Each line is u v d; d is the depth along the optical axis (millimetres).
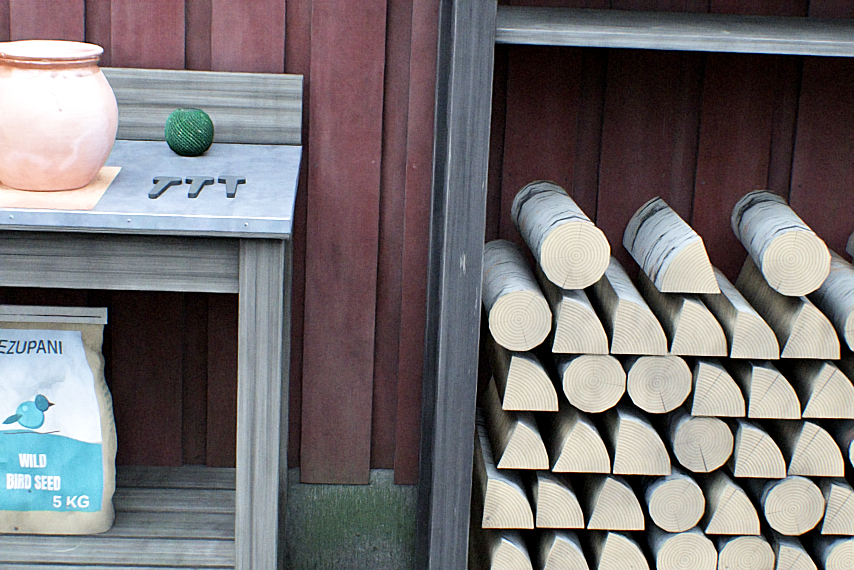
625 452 2643
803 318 2610
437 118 2848
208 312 2980
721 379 2627
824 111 2938
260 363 2401
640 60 2900
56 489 2667
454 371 2564
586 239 2563
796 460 2674
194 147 2728
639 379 2623
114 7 2837
